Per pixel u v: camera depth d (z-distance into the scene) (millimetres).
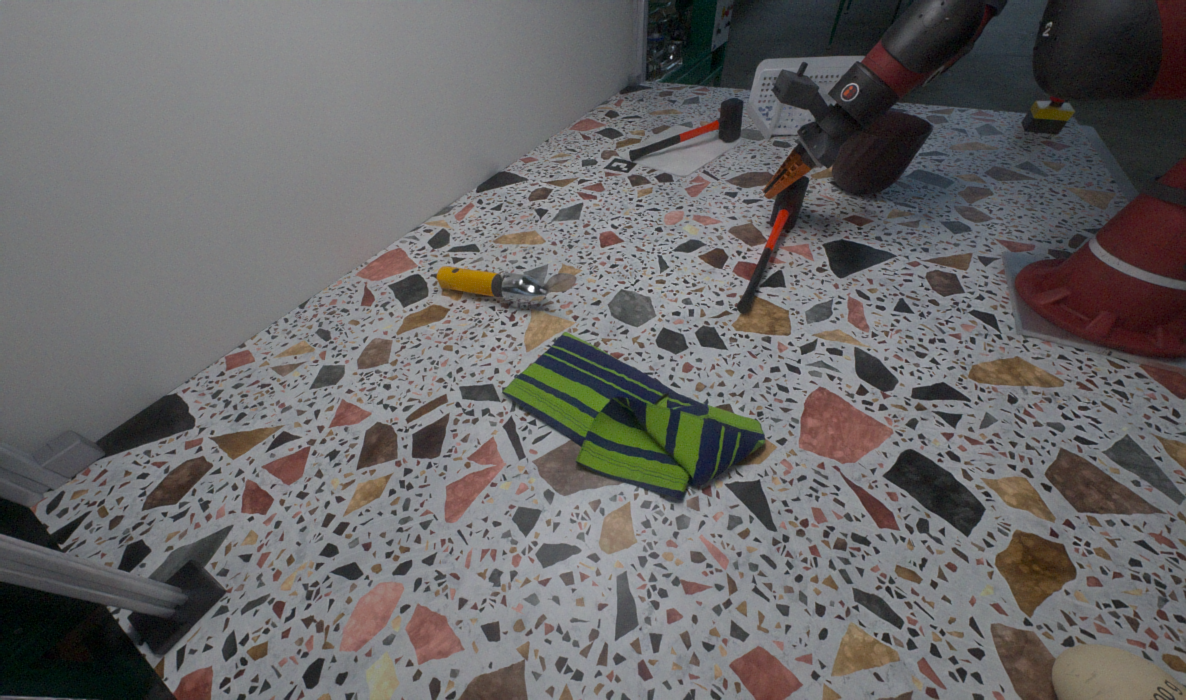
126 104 478
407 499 468
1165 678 279
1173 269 491
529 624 378
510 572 409
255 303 664
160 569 431
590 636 369
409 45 750
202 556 437
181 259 566
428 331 660
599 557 414
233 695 355
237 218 606
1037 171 902
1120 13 417
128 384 559
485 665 359
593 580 400
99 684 809
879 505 432
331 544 438
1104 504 420
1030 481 440
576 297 697
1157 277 504
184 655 377
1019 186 863
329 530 448
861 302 648
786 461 472
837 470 461
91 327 511
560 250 799
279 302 696
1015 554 394
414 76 778
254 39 559
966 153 982
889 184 838
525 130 1105
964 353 565
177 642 384
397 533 442
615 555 414
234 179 588
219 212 586
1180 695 271
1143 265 509
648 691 340
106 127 470
